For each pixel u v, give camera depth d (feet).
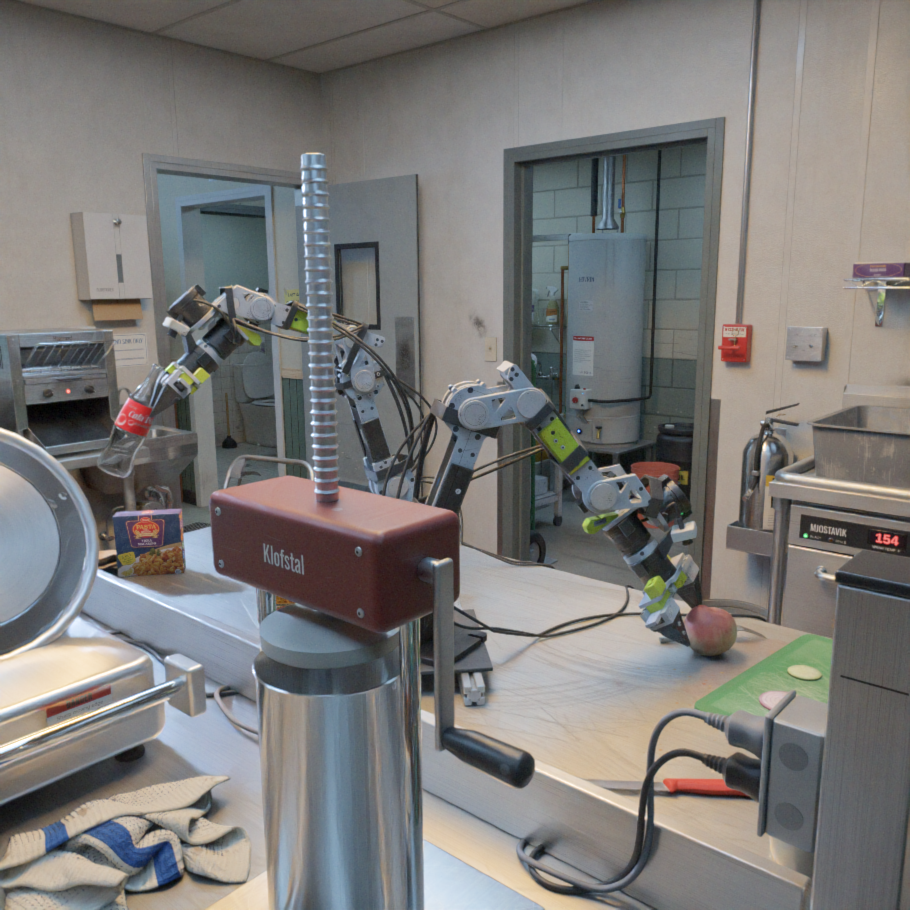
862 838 1.970
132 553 5.609
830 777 1.998
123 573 5.624
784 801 2.095
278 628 2.185
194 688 3.333
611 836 2.633
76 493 3.871
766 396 10.271
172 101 12.551
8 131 10.901
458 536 2.060
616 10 10.780
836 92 9.242
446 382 13.695
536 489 16.973
